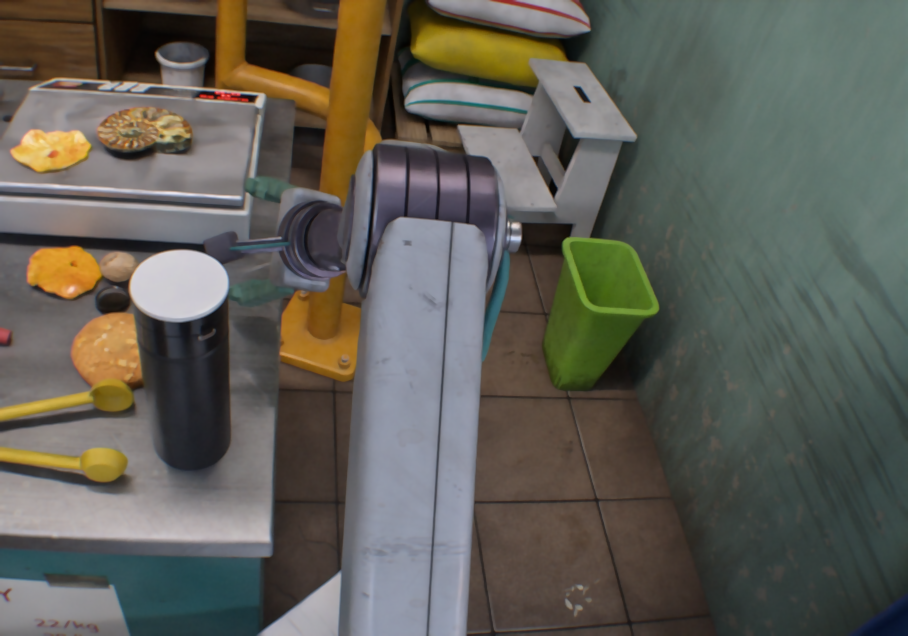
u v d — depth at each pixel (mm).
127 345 682
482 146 2209
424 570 278
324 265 601
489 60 2363
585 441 1827
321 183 1519
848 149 1234
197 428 591
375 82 2514
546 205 2063
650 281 1936
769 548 1383
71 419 637
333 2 2229
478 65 2371
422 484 282
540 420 1844
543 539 1608
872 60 1173
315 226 597
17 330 689
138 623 734
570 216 2135
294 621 716
